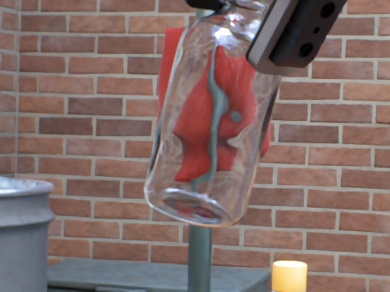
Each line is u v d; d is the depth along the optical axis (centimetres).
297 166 337.0
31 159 356.2
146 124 347.2
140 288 296.5
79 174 352.7
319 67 334.4
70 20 351.7
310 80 335.4
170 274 317.2
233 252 342.1
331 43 333.3
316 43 33.1
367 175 332.0
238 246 341.8
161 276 312.3
